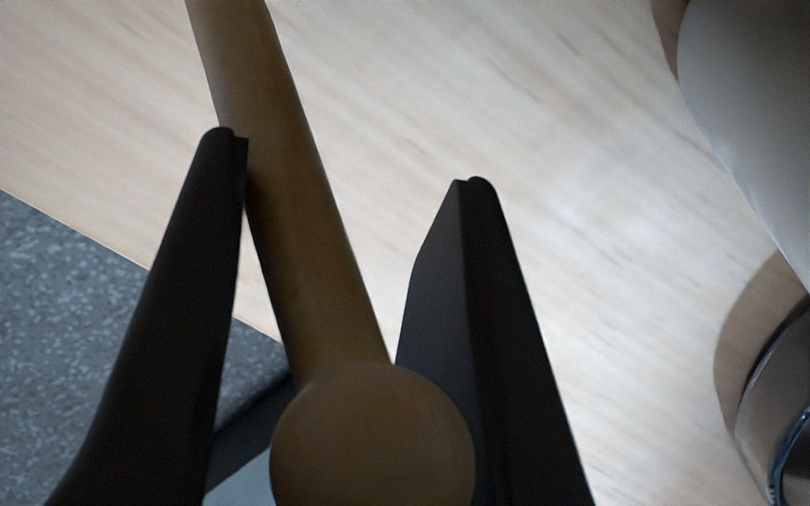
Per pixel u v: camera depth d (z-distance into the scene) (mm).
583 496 78
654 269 244
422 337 96
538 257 232
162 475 71
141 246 204
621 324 253
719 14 186
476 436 81
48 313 1260
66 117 182
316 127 196
